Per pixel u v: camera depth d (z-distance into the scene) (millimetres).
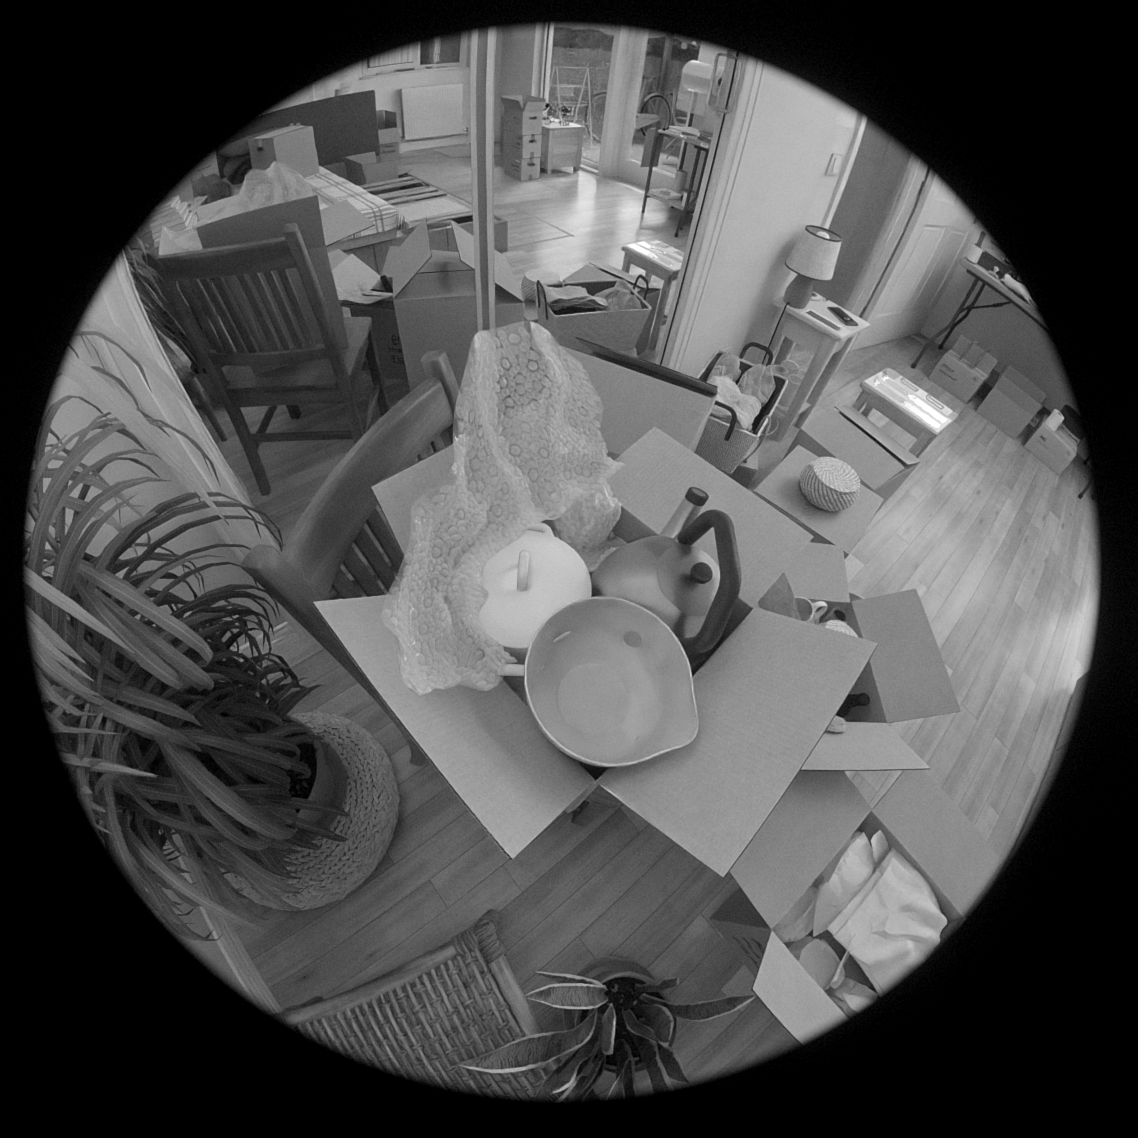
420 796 1205
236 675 617
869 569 1785
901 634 1142
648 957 1028
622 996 856
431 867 1109
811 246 1584
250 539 1073
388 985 714
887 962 742
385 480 546
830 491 1370
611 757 532
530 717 557
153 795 449
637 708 588
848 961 865
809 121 1238
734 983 998
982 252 2335
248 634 580
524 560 584
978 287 2696
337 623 497
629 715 588
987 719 1441
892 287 2497
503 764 466
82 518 358
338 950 977
